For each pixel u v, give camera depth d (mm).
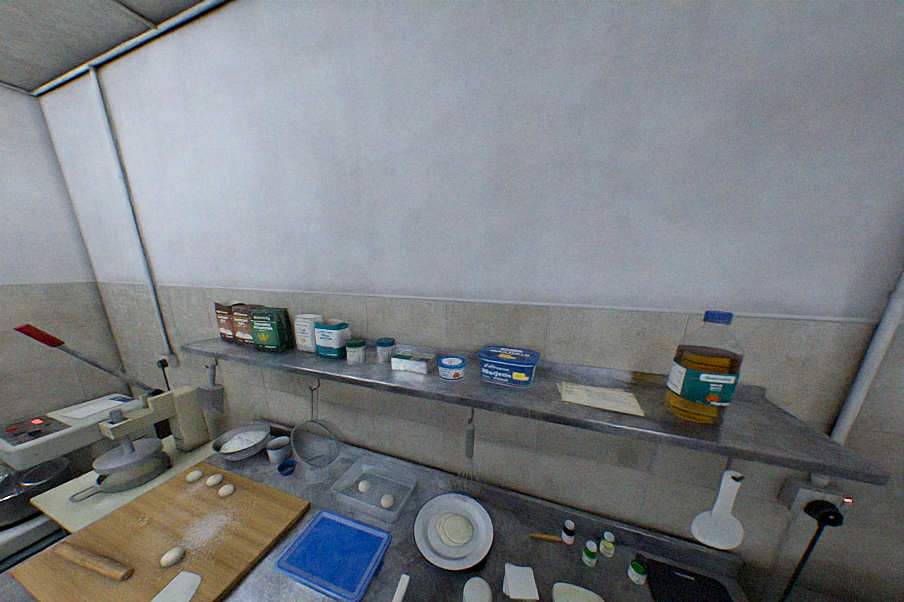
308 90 829
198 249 1191
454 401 608
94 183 1353
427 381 678
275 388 1222
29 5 878
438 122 720
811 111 492
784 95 499
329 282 977
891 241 496
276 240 1019
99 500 1027
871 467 394
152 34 968
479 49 649
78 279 1518
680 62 536
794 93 494
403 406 985
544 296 730
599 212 642
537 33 604
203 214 1126
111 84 1136
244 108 928
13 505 1139
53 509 989
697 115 545
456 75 679
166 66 1006
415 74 712
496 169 698
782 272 556
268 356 855
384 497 901
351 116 801
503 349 716
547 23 593
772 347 585
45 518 1208
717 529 479
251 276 1113
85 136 1286
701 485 700
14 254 1328
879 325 514
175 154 1100
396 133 766
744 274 577
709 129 544
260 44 850
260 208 1009
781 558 674
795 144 509
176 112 1044
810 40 474
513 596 647
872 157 480
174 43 968
